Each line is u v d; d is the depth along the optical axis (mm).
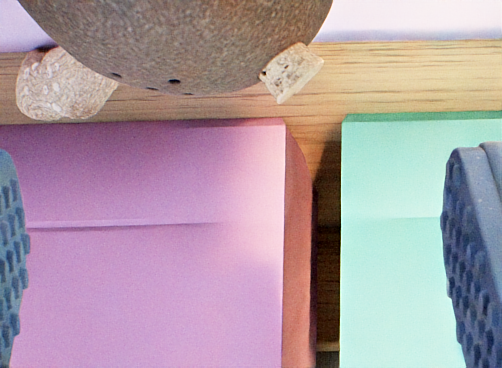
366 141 407
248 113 410
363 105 404
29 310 401
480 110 410
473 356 131
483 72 377
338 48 358
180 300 398
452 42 355
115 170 410
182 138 411
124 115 410
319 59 239
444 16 336
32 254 405
